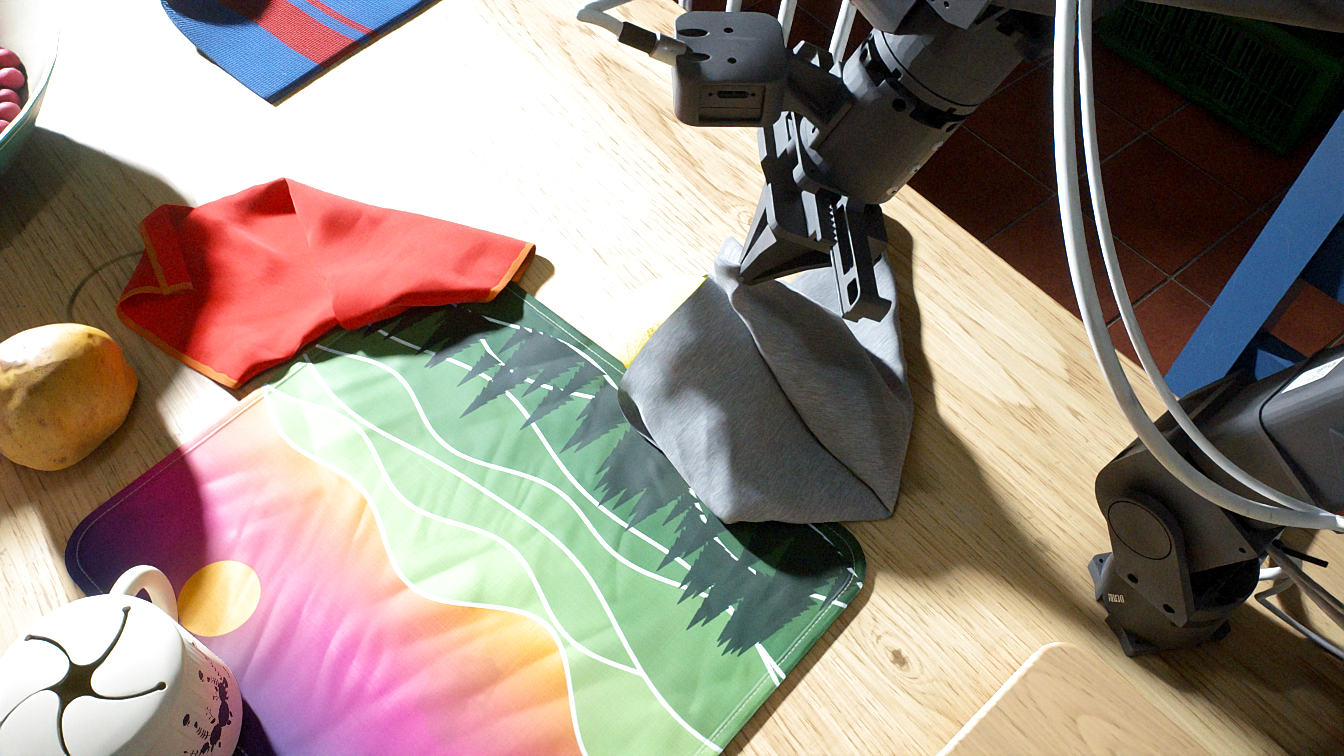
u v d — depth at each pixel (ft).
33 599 1.946
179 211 2.425
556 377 2.198
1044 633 1.898
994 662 1.870
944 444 2.114
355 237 2.391
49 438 1.951
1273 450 1.399
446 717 1.814
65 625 1.627
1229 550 1.548
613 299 2.321
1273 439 1.397
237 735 1.764
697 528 2.006
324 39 2.790
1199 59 6.173
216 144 2.592
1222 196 5.941
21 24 2.528
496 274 2.312
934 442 2.117
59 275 2.368
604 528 2.008
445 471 2.077
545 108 2.655
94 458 2.109
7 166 2.346
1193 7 1.168
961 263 2.370
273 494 2.052
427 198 2.489
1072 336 2.258
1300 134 5.952
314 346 2.245
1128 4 6.353
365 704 1.827
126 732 1.542
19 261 2.391
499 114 2.644
